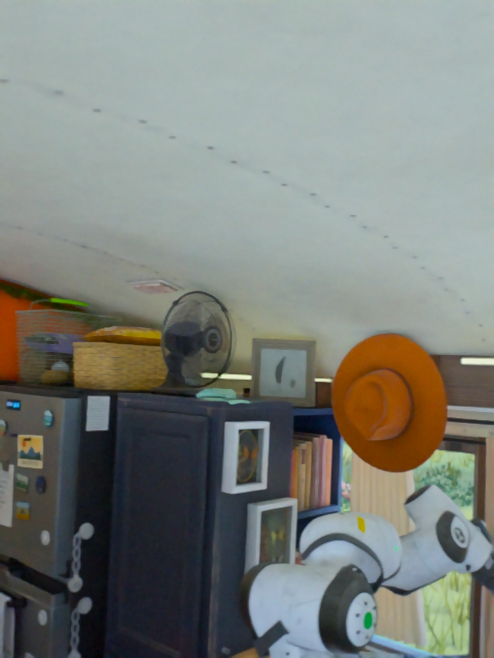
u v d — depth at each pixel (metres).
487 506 1.715
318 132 0.897
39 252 1.874
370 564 1.000
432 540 1.199
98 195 1.276
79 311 2.562
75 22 0.615
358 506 1.978
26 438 1.980
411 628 1.866
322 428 2.127
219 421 1.677
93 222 1.494
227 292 1.996
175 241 1.593
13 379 2.392
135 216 1.415
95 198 1.299
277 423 1.847
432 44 0.646
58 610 1.866
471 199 1.107
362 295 1.759
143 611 1.797
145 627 1.786
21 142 0.984
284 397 2.033
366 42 0.648
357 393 1.849
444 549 1.186
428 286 1.600
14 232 1.656
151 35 0.642
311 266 1.633
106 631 1.915
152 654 1.747
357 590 0.891
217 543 1.665
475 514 1.790
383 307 1.795
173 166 1.077
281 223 1.359
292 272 1.706
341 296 1.803
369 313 1.857
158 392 1.960
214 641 1.653
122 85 0.767
